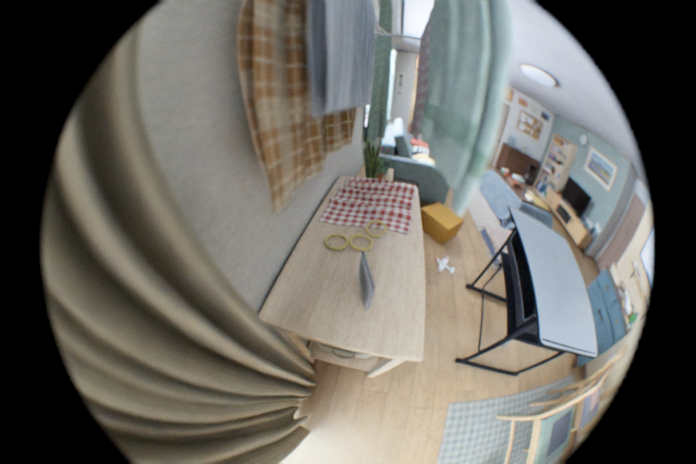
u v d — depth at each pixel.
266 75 0.153
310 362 0.950
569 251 0.618
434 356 0.973
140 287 0.069
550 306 0.405
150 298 0.078
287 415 0.562
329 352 0.863
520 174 3.292
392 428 0.677
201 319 0.127
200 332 0.128
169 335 0.121
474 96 0.110
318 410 0.757
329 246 0.588
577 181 1.735
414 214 0.740
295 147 0.283
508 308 0.683
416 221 0.708
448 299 1.262
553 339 0.315
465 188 0.166
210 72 0.143
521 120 2.619
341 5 0.100
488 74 0.102
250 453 0.208
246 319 0.216
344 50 0.161
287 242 0.562
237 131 0.255
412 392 0.825
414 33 1.463
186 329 0.125
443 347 1.009
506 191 2.041
